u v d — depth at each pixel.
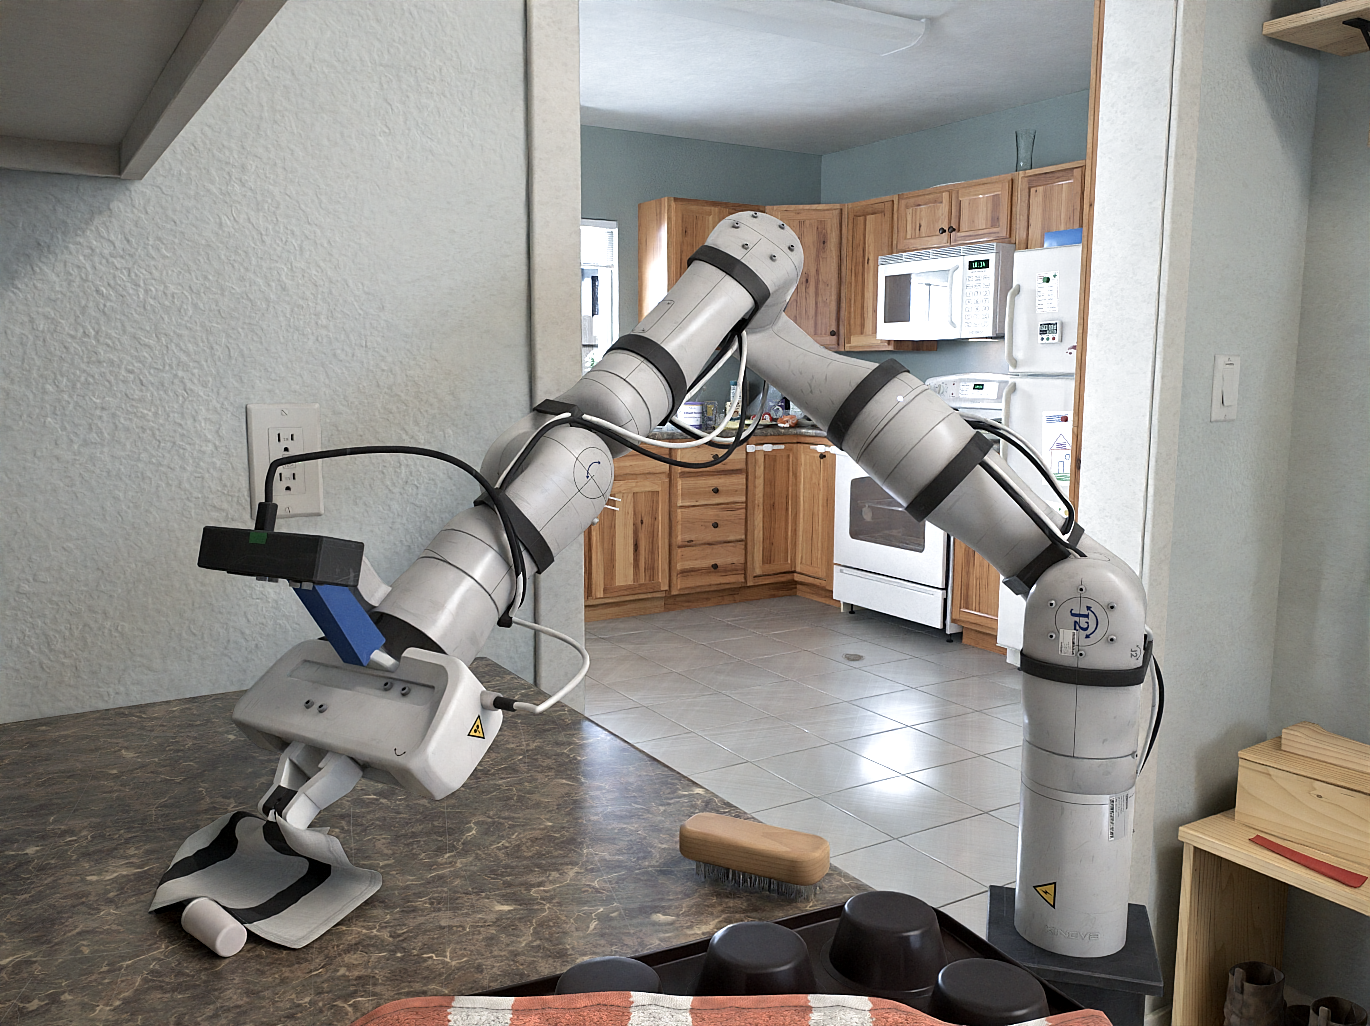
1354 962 1.988
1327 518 1.975
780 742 3.681
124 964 0.602
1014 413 4.362
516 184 1.199
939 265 5.102
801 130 5.764
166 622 1.068
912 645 4.962
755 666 4.607
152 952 0.614
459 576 0.738
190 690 1.087
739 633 5.173
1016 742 3.690
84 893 0.682
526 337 1.226
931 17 3.885
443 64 1.143
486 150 1.178
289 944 0.616
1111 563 0.910
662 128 5.728
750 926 0.585
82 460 1.015
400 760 0.633
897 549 5.138
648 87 4.881
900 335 5.358
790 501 5.854
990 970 0.543
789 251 0.988
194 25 0.615
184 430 1.057
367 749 0.653
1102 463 1.885
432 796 0.643
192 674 1.086
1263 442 1.980
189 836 0.738
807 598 5.953
